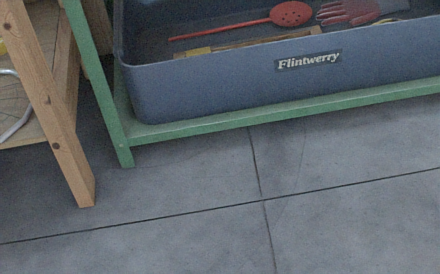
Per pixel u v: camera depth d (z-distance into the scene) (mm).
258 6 1870
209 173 1617
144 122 1610
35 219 1585
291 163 1605
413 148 1587
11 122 1449
